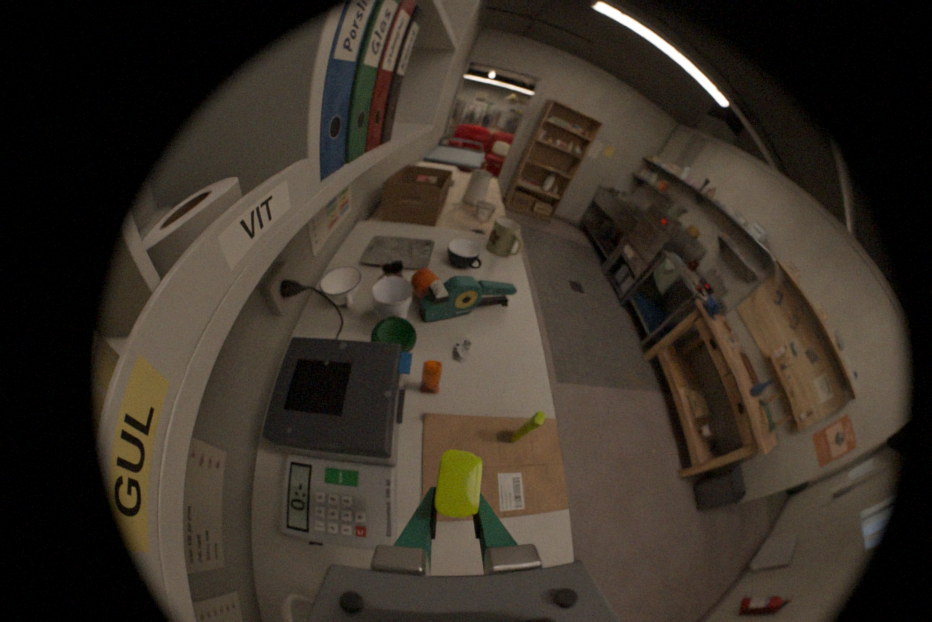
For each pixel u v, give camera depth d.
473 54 1.080
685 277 1.774
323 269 0.557
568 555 0.422
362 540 0.293
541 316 2.104
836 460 0.573
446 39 0.149
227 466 0.219
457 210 1.010
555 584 0.051
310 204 0.120
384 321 0.426
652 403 2.072
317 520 0.278
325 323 0.493
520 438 0.479
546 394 0.597
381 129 0.198
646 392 2.112
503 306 0.693
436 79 0.302
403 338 0.428
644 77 1.470
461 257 0.670
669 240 1.907
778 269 1.142
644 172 2.461
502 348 0.621
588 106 1.753
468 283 0.544
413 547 0.068
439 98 0.362
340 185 0.153
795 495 2.374
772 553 1.239
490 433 0.500
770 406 1.330
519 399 0.566
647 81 1.560
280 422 0.255
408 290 0.472
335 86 0.063
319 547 0.290
